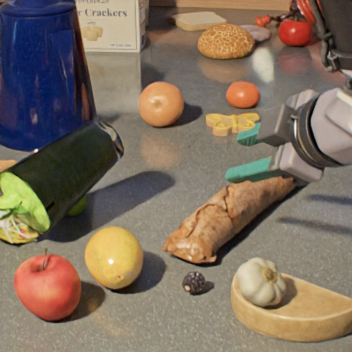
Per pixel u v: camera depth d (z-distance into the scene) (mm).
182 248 962
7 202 988
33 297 850
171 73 1619
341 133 763
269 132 844
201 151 1275
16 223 1059
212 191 1150
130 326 866
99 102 1479
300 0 1880
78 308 898
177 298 913
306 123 805
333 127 770
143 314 886
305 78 1580
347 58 695
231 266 971
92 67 1664
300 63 1665
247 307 852
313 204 1109
